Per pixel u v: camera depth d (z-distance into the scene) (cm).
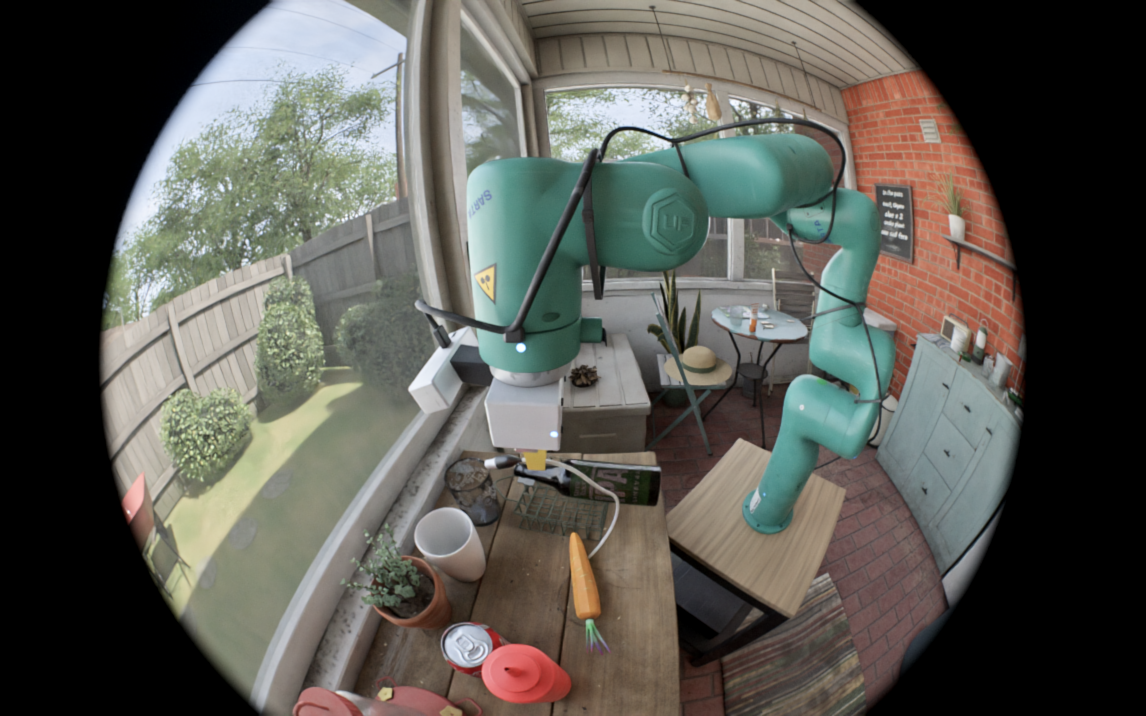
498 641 18.5
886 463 95.7
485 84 87.2
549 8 78.6
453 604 29.9
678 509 54.3
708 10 61.4
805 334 119.6
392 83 37.4
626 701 16.4
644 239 15.9
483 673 12.7
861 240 21.8
